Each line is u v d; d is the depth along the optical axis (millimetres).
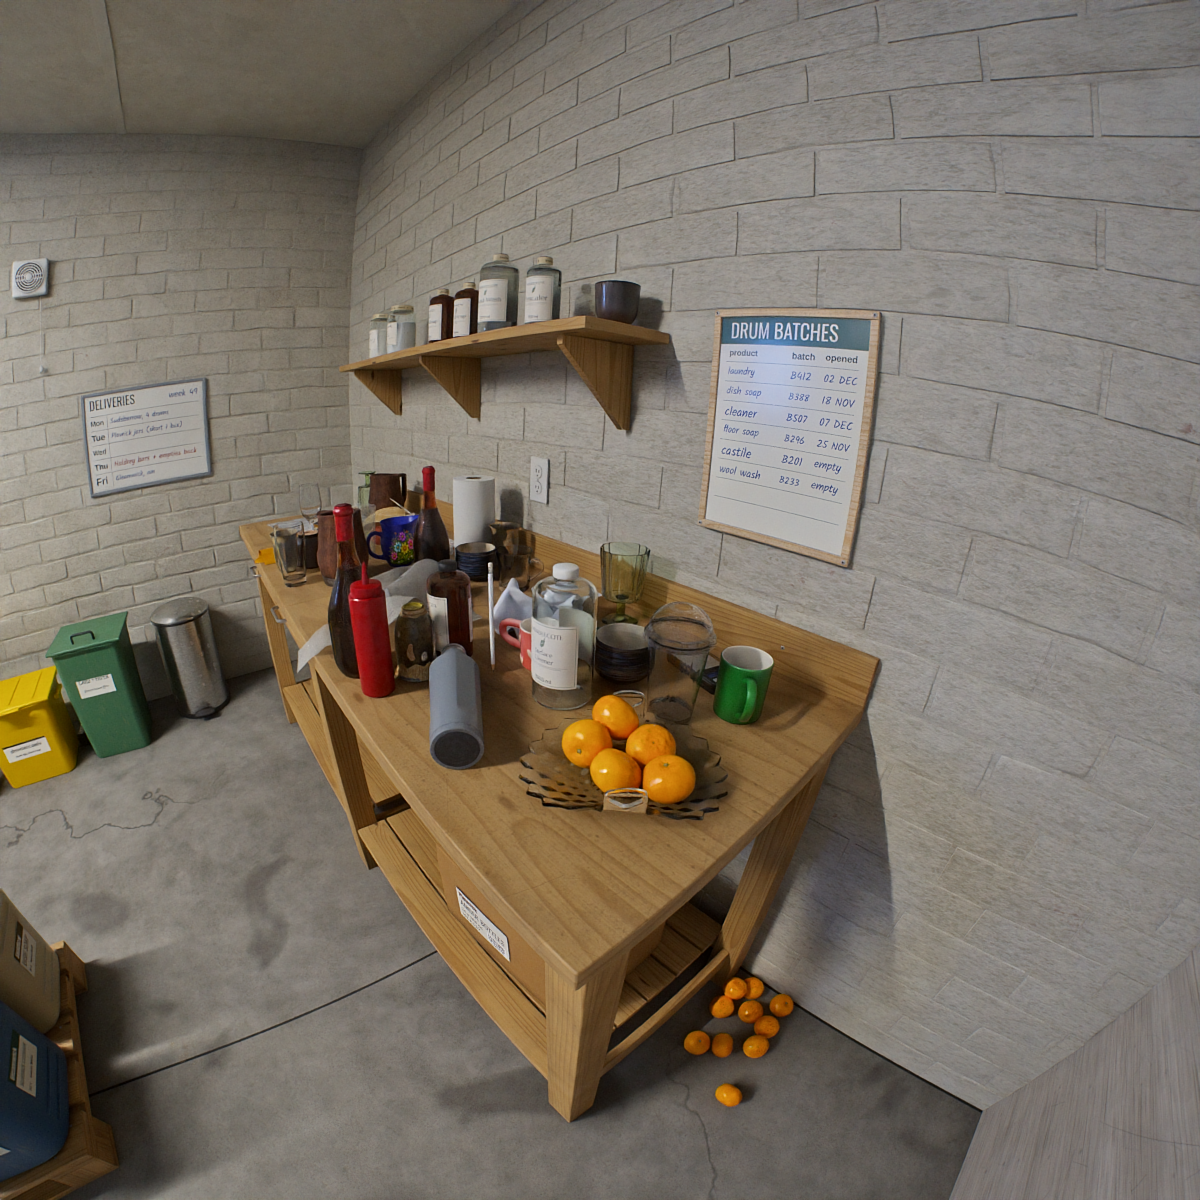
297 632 951
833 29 462
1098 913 470
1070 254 384
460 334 1195
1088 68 253
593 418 1114
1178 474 356
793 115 586
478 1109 739
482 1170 603
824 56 501
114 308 1374
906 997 757
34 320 1131
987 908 632
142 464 1696
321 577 1223
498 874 465
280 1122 602
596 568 1184
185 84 930
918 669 703
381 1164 576
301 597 1094
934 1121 605
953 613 646
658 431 991
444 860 979
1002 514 564
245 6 683
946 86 400
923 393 610
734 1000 1024
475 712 634
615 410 998
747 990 1016
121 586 1767
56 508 1453
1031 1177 320
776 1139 658
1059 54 268
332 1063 775
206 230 1521
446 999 1003
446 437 1624
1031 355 475
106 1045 595
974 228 470
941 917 700
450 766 605
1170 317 311
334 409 2273
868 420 670
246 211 1605
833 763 847
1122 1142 235
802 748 675
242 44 839
